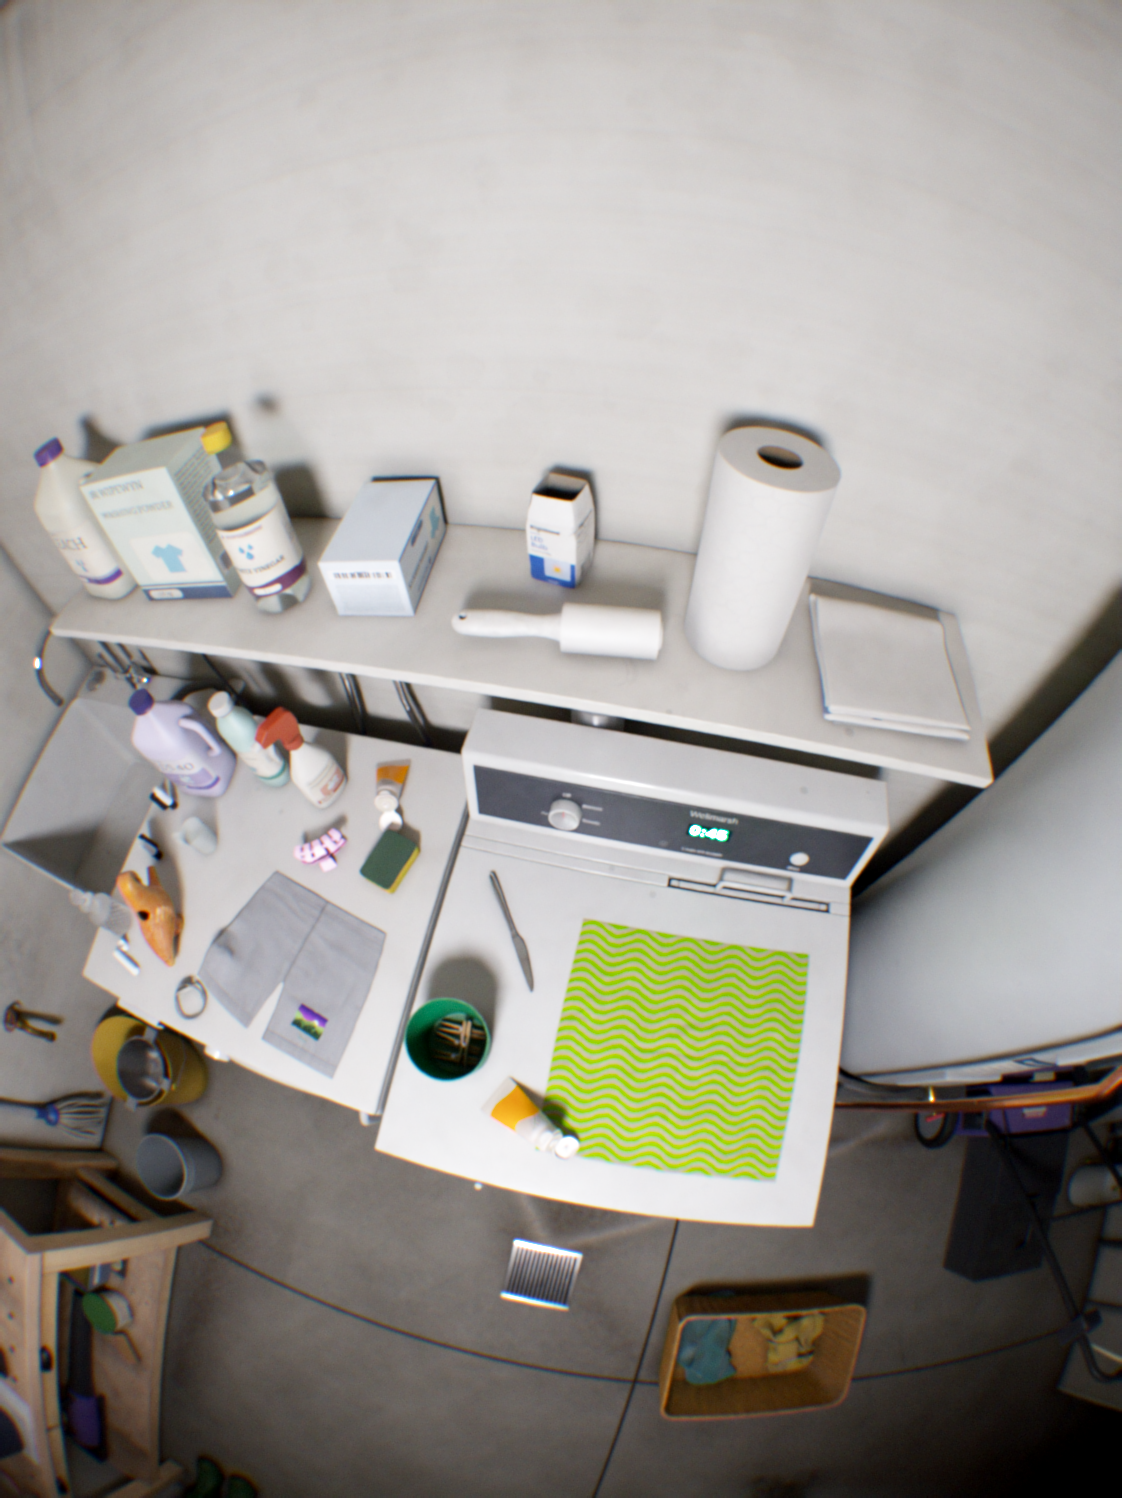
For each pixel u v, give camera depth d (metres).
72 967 1.328
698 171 0.318
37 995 1.169
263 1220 1.306
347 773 1.067
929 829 1.152
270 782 1.032
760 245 0.368
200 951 0.884
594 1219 1.372
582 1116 0.771
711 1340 1.110
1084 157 0.151
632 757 0.895
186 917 0.914
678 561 0.701
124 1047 1.326
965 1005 0.687
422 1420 0.965
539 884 0.960
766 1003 0.852
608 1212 1.383
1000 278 0.307
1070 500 0.467
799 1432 0.895
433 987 0.872
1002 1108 0.558
